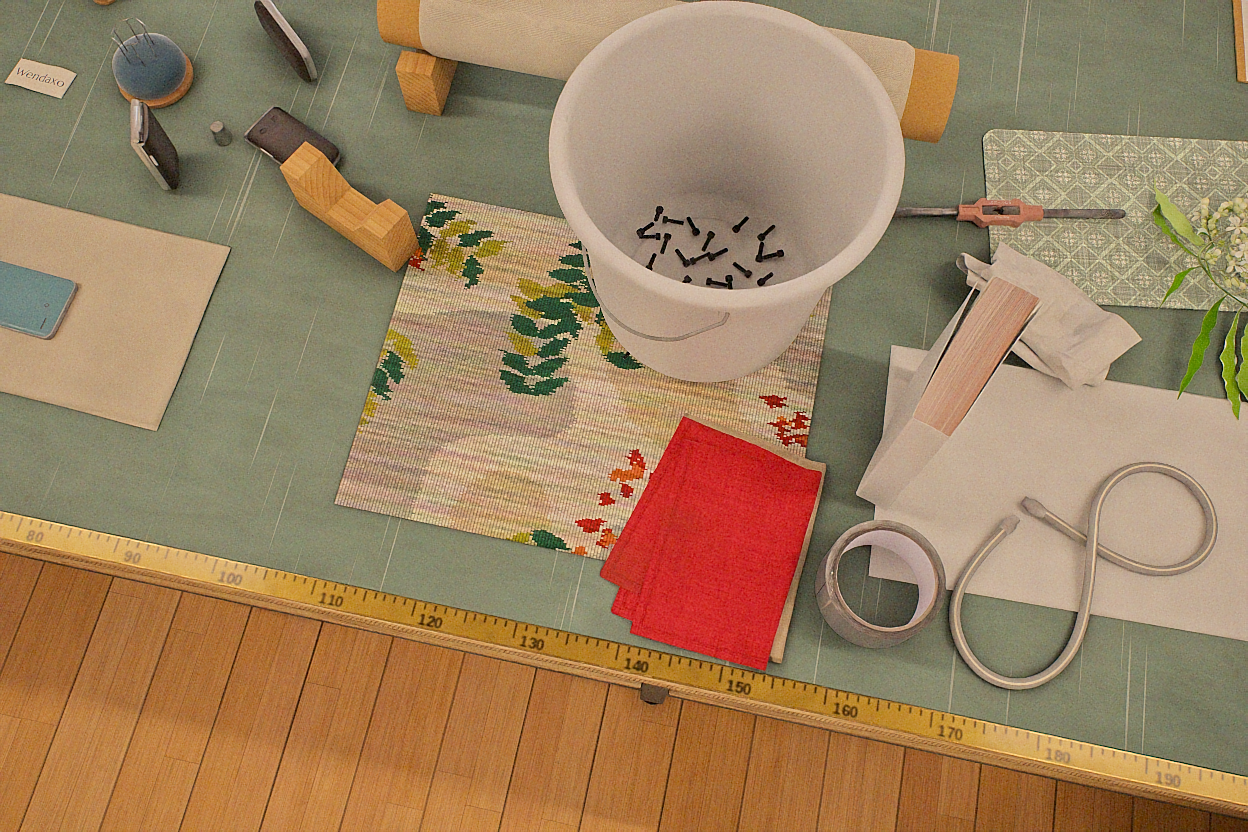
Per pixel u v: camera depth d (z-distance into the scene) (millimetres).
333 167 1187
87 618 1973
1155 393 1175
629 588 1094
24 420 1150
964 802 1886
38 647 1954
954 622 1080
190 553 1104
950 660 1078
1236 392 1175
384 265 1216
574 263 1217
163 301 1194
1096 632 1089
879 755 1910
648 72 1039
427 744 1907
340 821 1863
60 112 1278
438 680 1944
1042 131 1283
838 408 1166
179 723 1913
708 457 1132
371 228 1144
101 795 1872
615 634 1082
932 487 1137
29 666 1943
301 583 1095
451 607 1089
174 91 1277
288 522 1116
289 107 1284
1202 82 1312
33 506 1119
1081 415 1166
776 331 1043
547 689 1941
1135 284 1217
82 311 1190
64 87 1287
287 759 1896
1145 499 1135
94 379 1162
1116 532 1123
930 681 1071
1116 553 1106
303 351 1180
